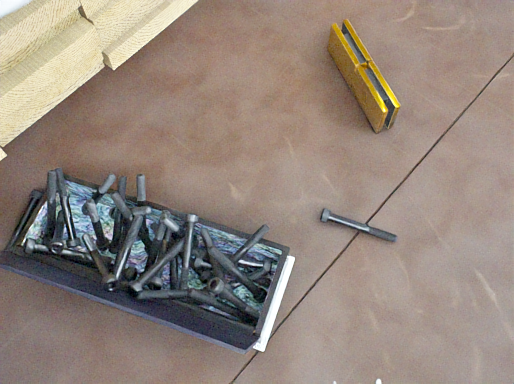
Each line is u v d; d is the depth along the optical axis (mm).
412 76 634
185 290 484
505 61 640
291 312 518
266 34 666
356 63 592
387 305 519
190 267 525
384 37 660
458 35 658
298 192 572
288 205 566
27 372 499
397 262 537
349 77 617
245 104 622
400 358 498
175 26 673
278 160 590
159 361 501
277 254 516
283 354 501
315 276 533
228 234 515
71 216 538
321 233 552
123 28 544
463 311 516
